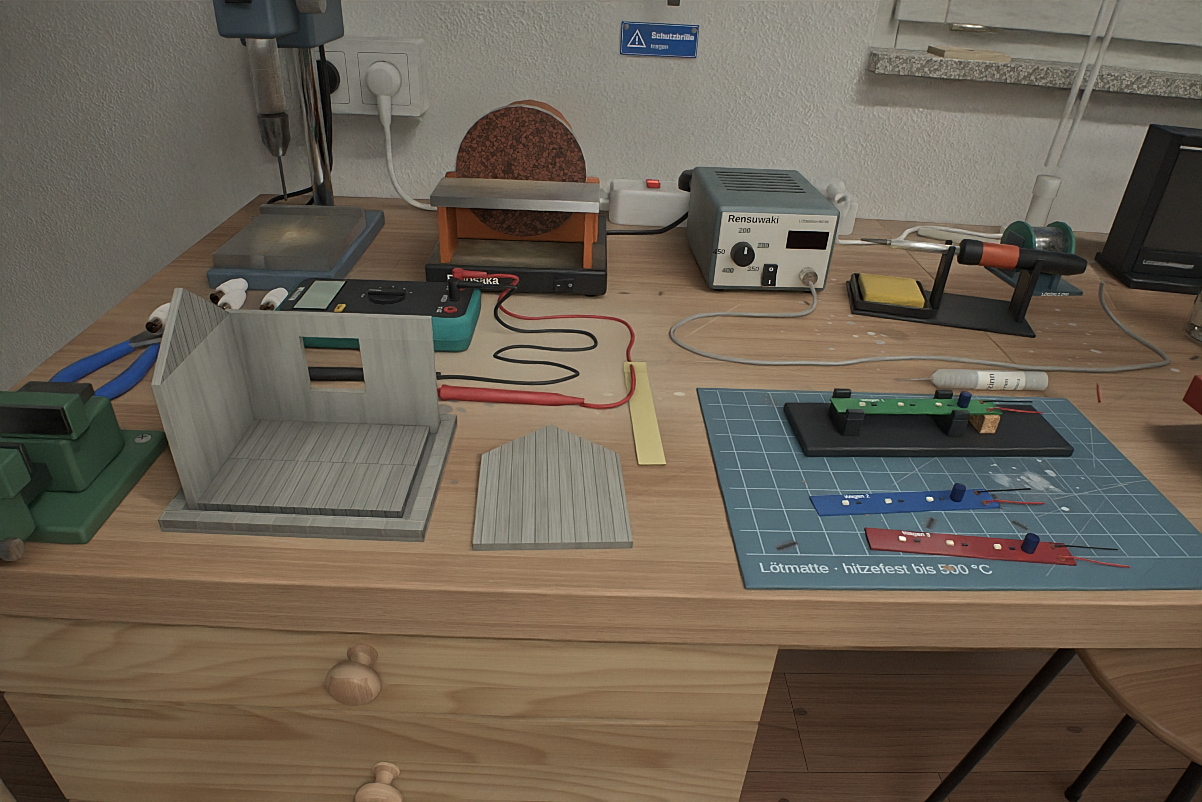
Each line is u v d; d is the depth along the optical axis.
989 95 0.906
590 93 0.906
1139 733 1.247
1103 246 0.941
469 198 0.666
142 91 0.898
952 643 0.422
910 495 0.475
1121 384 0.625
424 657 0.488
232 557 0.408
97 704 0.516
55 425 0.399
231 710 0.518
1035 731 1.247
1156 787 1.161
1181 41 0.897
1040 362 0.653
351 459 0.474
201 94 0.902
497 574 0.408
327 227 0.769
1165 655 0.733
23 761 1.114
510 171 0.716
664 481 0.484
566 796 0.572
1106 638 0.422
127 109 0.909
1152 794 1.151
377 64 0.837
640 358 0.624
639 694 0.508
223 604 0.404
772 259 0.727
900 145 0.938
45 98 0.900
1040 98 0.907
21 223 0.983
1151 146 0.784
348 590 0.398
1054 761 1.199
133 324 0.638
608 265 0.798
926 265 0.845
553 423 0.536
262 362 0.485
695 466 0.500
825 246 0.722
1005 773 1.179
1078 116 0.849
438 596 0.400
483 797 0.573
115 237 0.995
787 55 0.884
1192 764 0.686
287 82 0.896
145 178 0.954
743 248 0.705
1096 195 0.970
